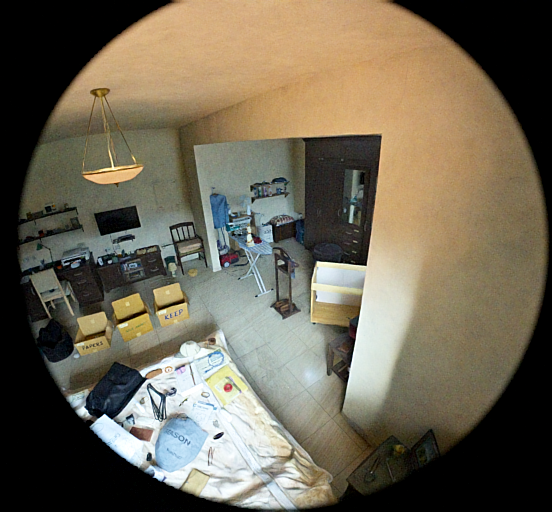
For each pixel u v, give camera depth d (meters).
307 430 1.988
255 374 2.576
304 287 4.150
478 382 0.983
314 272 3.051
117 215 3.994
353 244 4.292
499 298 0.859
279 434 1.554
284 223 5.970
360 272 3.219
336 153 4.068
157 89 1.437
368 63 1.064
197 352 2.202
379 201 1.248
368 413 1.767
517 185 0.719
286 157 5.933
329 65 1.172
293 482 1.166
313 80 1.385
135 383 1.843
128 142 3.895
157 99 1.736
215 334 2.510
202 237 4.831
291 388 2.403
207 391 1.884
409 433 1.433
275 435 1.542
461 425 1.079
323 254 3.823
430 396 1.243
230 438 1.529
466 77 0.745
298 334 3.130
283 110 1.699
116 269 4.081
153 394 1.832
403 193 1.123
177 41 0.772
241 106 2.185
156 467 1.225
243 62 1.091
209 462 1.365
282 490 1.106
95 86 1.104
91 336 3.047
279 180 5.785
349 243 4.367
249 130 2.177
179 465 1.306
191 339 3.078
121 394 1.688
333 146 4.089
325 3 0.568
